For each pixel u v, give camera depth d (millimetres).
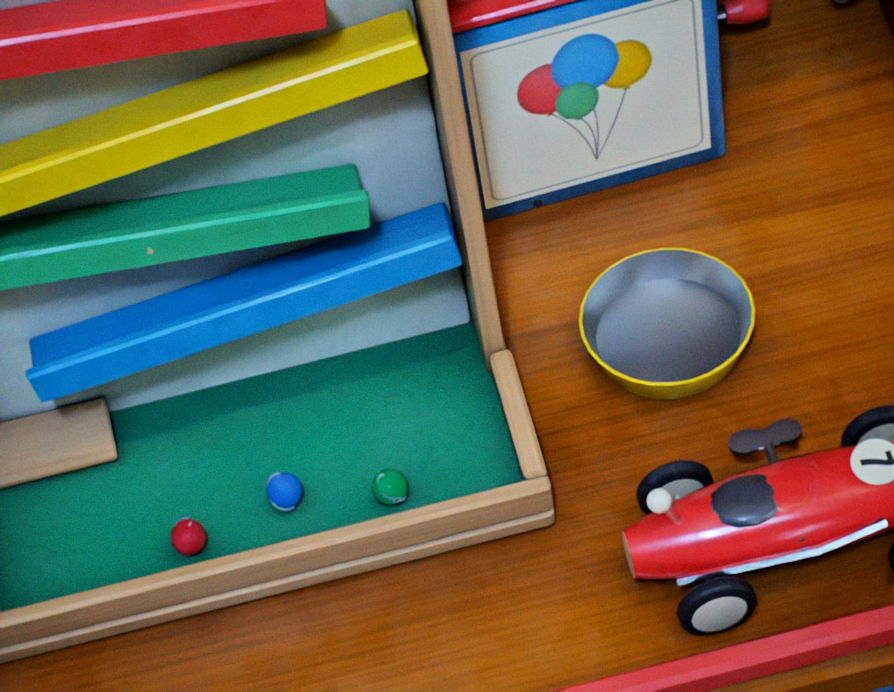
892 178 1254
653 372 1195
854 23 1320
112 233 1076
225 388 1208
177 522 1151
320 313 1187
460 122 1068
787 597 1118
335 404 1194
